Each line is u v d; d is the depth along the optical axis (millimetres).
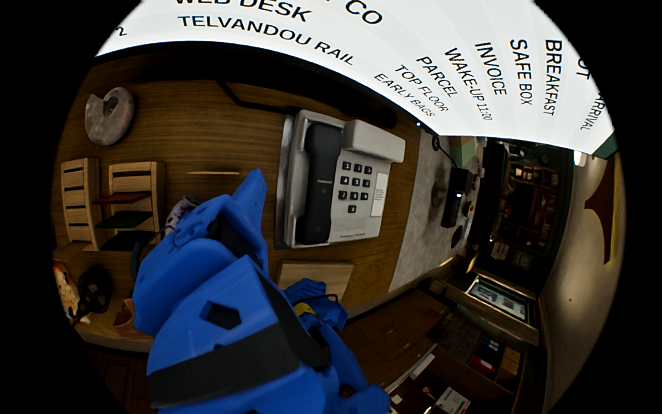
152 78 94
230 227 67
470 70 79
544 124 79
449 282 3263
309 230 232
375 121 306
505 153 1802
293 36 82
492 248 3756
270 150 231
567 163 1589
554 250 2047
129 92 71
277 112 219
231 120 187
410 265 554
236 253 57
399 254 491
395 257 482
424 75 111
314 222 231
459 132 216
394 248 465
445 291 2391
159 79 102
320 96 242
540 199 2395
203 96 153
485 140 714
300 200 246
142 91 92
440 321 1640
